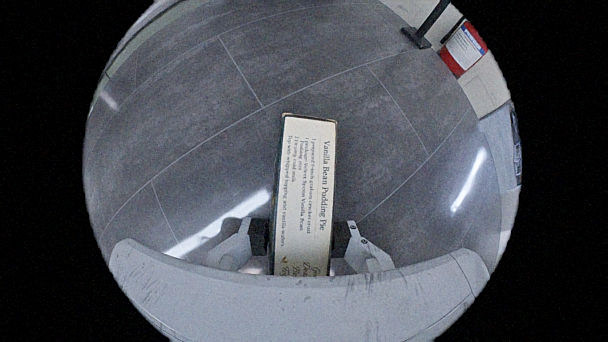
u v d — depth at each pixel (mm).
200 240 164
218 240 167
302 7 249
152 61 195
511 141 1886
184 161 177
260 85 205
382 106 221
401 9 588
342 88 218
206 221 169
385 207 195
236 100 198
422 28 237
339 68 225
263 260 169
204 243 164
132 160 166
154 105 184
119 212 148
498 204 236
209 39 213
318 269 93
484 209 221
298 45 225
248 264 166
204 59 205
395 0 564
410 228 194
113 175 155
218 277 56
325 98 212
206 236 166
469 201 216
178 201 168
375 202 195
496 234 221
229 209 175
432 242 194
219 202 175
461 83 580
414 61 255
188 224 165
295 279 61
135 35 247
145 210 158
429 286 50
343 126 207
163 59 198
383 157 207
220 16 226
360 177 198
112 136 164
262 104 201
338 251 99
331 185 102
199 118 188
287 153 101
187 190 172
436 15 177
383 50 247
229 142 188
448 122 238
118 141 165
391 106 223
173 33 211
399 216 195
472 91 537
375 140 209
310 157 103
